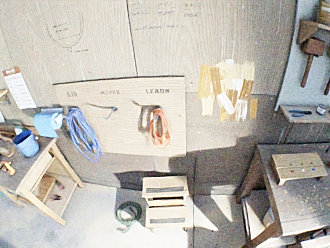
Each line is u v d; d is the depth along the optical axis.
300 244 0.582
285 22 0.685
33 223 1.455
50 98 1.187
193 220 1.559
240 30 0.762
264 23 0.715
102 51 0.919
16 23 0.801
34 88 1.141
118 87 1.039
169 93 1.026
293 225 0.671
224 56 0.862
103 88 1.055
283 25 0.697
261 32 0.747
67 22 0.813
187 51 0.874
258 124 1.109
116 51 0.913
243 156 1.325
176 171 1.544
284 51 0.781
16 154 1.268
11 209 1.549
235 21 0.738
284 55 0.794
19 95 1.202
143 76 0.997
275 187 0.884
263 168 1.040
